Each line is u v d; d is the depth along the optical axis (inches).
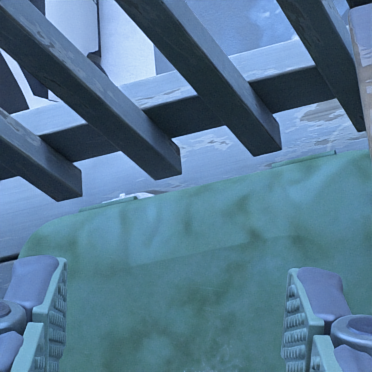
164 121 48.50
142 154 48.01
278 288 31.04
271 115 48.28
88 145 50.12
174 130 49.43
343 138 50.90
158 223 33.30
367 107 14.54
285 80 45.87
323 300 10.09
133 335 32.20
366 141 50.43
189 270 32.24
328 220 31.22
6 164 47.75
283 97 47.31
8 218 56.29
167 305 32.12
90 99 42.81
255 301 31.16
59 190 50.93
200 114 48.16
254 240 31.79
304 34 39.55
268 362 30.42
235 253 31.88
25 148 47.14
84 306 33.12
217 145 53.21
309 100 47.78
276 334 30.61
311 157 32.90
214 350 31.12
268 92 46.76
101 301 32.96
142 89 47.57
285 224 31.64
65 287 10.75
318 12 38.21
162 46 39.49
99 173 55.16
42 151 48.69
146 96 47.38
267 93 46.84
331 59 41.45
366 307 29.97
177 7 38.27
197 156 53.42
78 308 33.18
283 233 31.54
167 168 49.65
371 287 30.13
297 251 31.19
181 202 33.33
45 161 48.77
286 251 31.32
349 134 50.86
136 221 33.64
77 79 41.25
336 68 42.15
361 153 32.01
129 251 33.25
